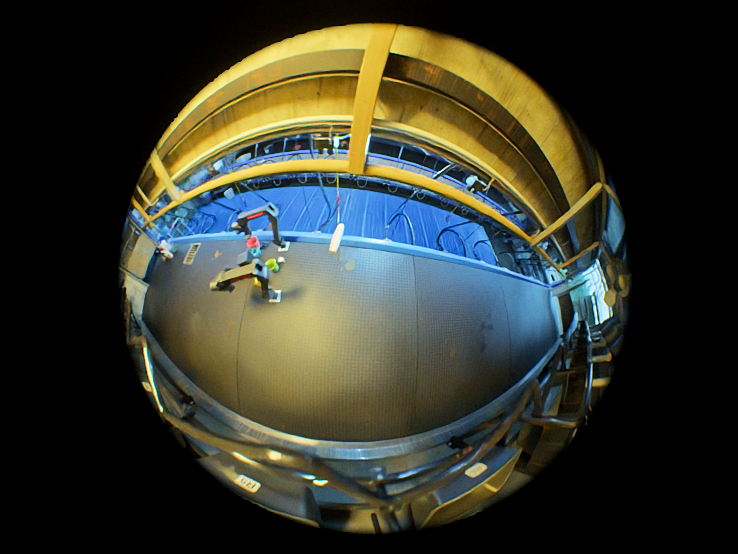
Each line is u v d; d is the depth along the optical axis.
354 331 0.876
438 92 0.152
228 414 0.317
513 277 1.508
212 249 0.827
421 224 2.708
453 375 0.843
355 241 1.111
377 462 0.372
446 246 2.594
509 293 1.345
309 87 0.137
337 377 0.731
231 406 0.384
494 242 3.261
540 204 0.430
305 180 2.805
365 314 0.935
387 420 0.643
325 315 0.880
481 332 1.039
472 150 0.358
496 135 0.236
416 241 2.468
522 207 0.486
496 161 0.356
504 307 1.227
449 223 2.968
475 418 0.632
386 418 0.649
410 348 0.891
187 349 0.385
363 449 0.478
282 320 0.800
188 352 0.380
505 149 0.274
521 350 1.038
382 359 0.831
